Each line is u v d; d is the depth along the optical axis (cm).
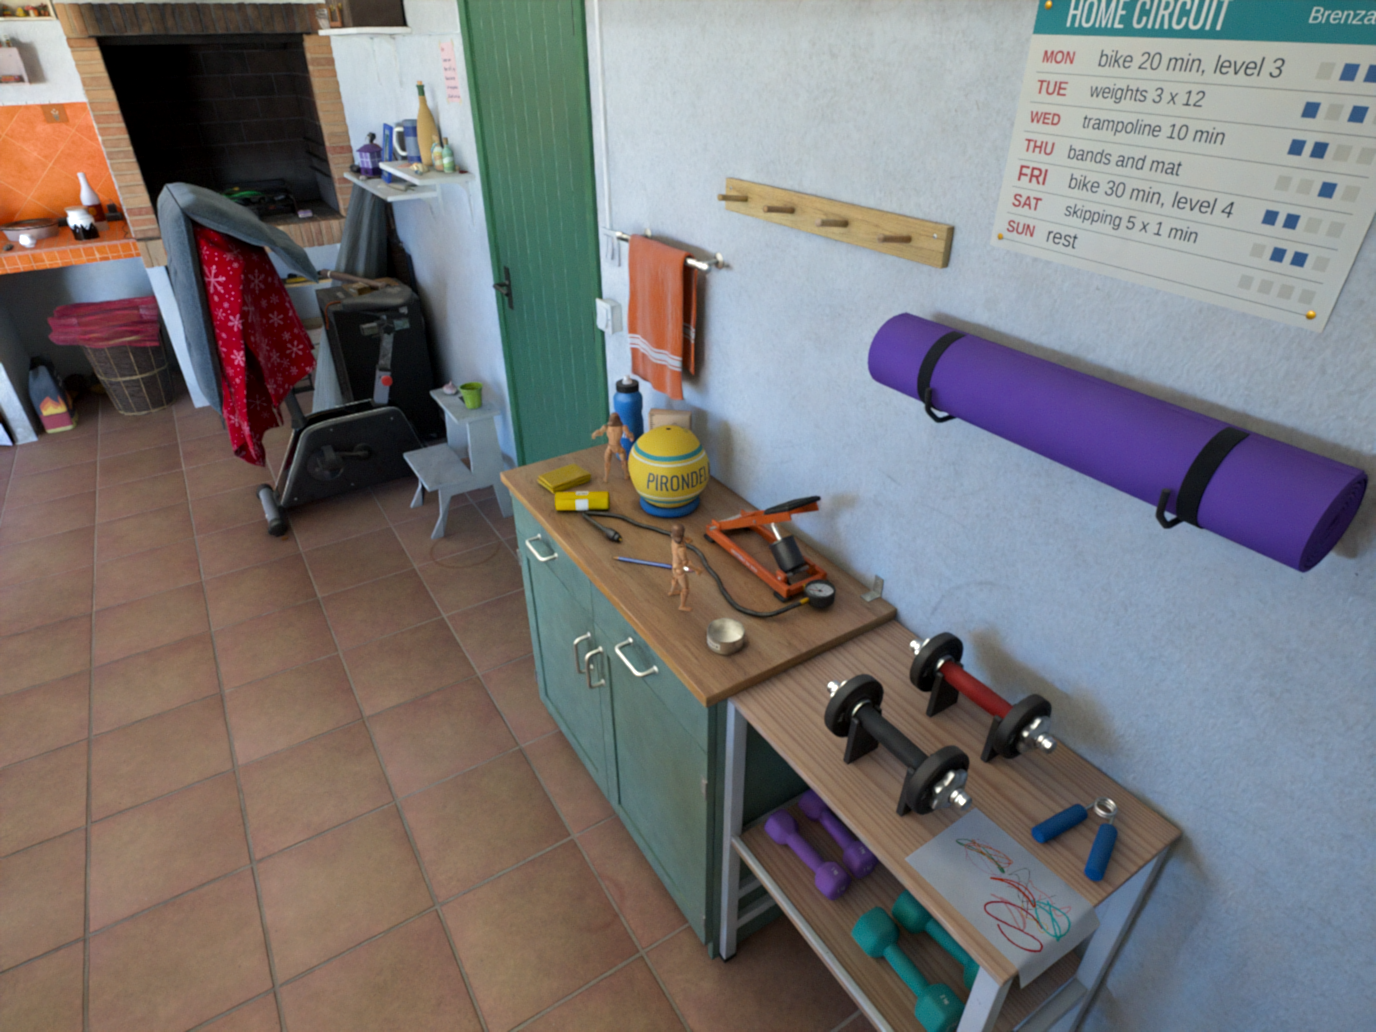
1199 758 104.2
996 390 101.2
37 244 382.6
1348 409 79.1
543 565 191.7
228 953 176.5
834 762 120.0
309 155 471.8
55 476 372.2
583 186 208.3
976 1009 98.5
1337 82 72.2
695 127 158.8
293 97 454.7
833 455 151.5
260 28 377.2
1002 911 99.2
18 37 387.7
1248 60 77.5
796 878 144.8
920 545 138.2
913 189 117.4
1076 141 94.5
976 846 107.2
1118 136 90.2
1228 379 87.9
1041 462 112.1
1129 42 86.3
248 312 276.1
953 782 103.6
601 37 178.4
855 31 118.0
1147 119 87.1
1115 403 90.8
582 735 208.8
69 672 255.9
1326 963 97.1
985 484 121.9
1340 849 91.8
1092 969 126.7
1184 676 102.7
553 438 284.5
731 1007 166.4
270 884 191.2
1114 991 128.9
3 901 187.1
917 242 117.7
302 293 509.7
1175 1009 119.2
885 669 137.6
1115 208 92.9
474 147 268.0
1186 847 109.7
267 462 383.3
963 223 111.7
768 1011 165.7
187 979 171.5
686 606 149.0
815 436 154.6
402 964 174.5
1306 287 79.0
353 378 364.3
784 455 165.3
